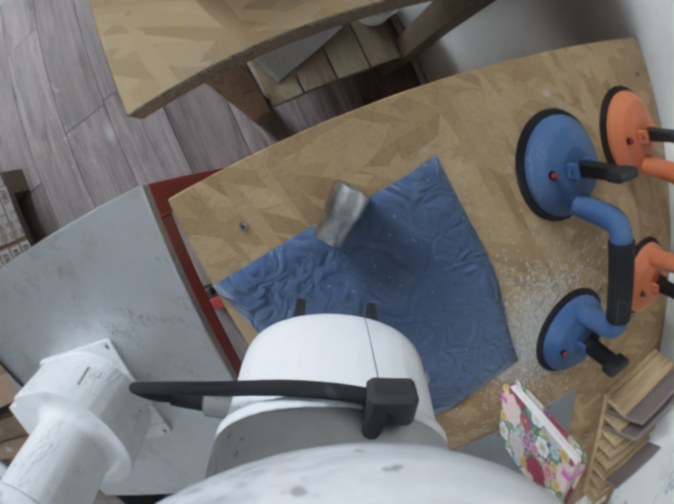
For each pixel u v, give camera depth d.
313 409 0.077
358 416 0.076
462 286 0.312
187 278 0.291
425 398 0.108
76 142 0.946
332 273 0.294
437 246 0.298
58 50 0.821
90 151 0.965
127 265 0.262
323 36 0.768
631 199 0.314
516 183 0.291
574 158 0.259
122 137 0.971
